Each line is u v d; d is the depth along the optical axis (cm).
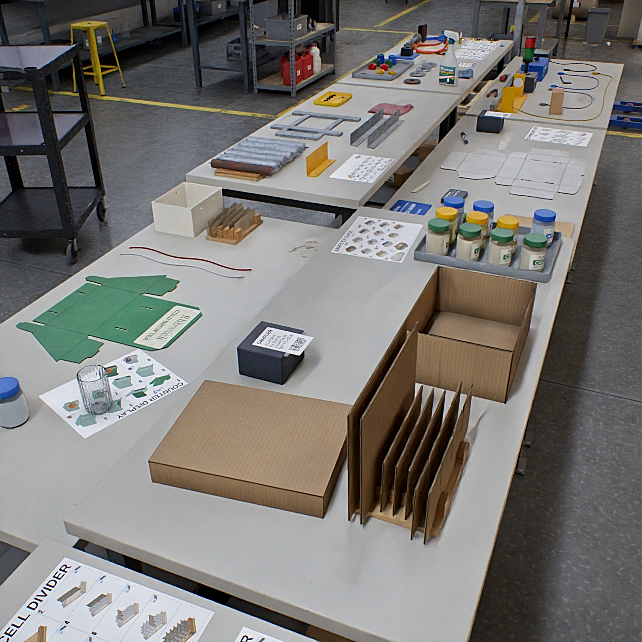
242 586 110.9
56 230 393.4
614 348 324.6
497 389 147.5
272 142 287.1
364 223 227.1
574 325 341.6
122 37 866.2
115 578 112.1
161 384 171.9
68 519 122.7
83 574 112.8
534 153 312.8
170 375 175.0
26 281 384.5
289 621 184.1
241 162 264.5
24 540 131.9
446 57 371.0
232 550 116.7
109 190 497.0
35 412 163.3
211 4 993.9
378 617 105.8
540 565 222.5
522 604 210.6
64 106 684.9
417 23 1060.8
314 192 250.2
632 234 427.9
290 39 675.8
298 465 125.8
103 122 638.0
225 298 207.1
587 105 378.8
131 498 126.7
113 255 231.7
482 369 146.6
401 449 126.7
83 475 145.8
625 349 323.8
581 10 1050.6
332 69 779.0
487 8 1177.0
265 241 239.6
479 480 129.7
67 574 112.9
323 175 264.5
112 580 111.8
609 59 839.2
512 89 361.8
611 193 483.7
